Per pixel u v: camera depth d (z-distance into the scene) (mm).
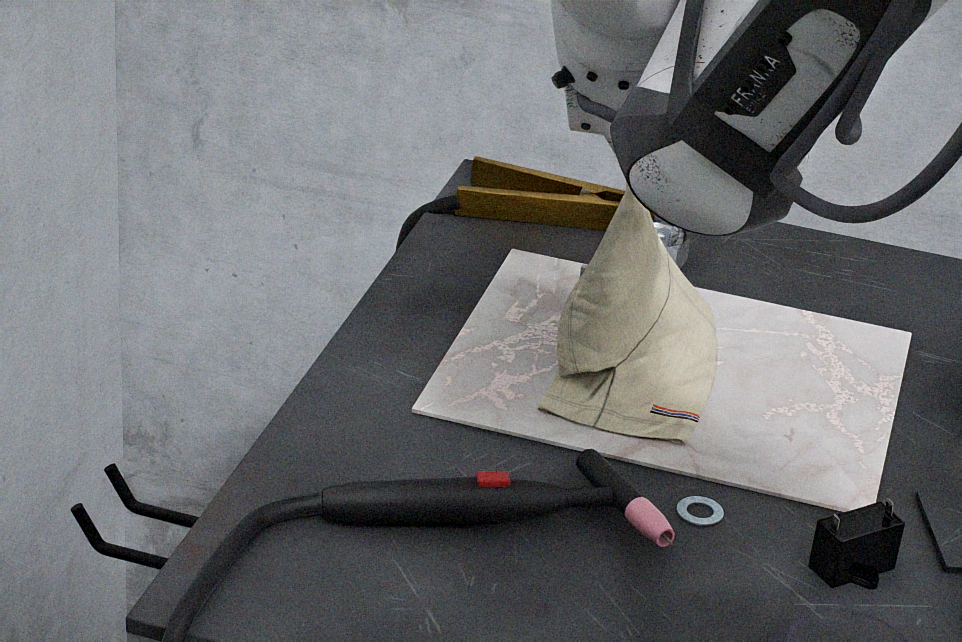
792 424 1330
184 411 1944
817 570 1190
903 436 1334
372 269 1799
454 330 1410
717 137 921
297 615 1120
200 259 1850
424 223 1550
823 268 1536
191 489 1990
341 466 1252
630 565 1185
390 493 1188
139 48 1760
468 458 1271
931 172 726
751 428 1321
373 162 1745
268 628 1108
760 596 1168
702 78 909
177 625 1092
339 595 1139
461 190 1552
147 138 1803
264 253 1826
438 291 1457
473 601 1143
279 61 1724
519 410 1318
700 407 1334
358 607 1131
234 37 1726
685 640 1127
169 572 1145
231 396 1917
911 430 1341
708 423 1323
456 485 1195
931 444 1328
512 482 1202
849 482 1274
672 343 1354
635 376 1335
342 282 1816
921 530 1240
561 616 1138
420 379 1349
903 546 1223
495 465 1266
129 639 2117
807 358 1407
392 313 1424
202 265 1853
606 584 1167
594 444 1290
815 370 1394
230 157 1786
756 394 1359
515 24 1642
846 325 1453
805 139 883
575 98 1163
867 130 1595
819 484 1270
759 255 1547
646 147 962
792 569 1194
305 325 1851
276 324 1860
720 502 1250
